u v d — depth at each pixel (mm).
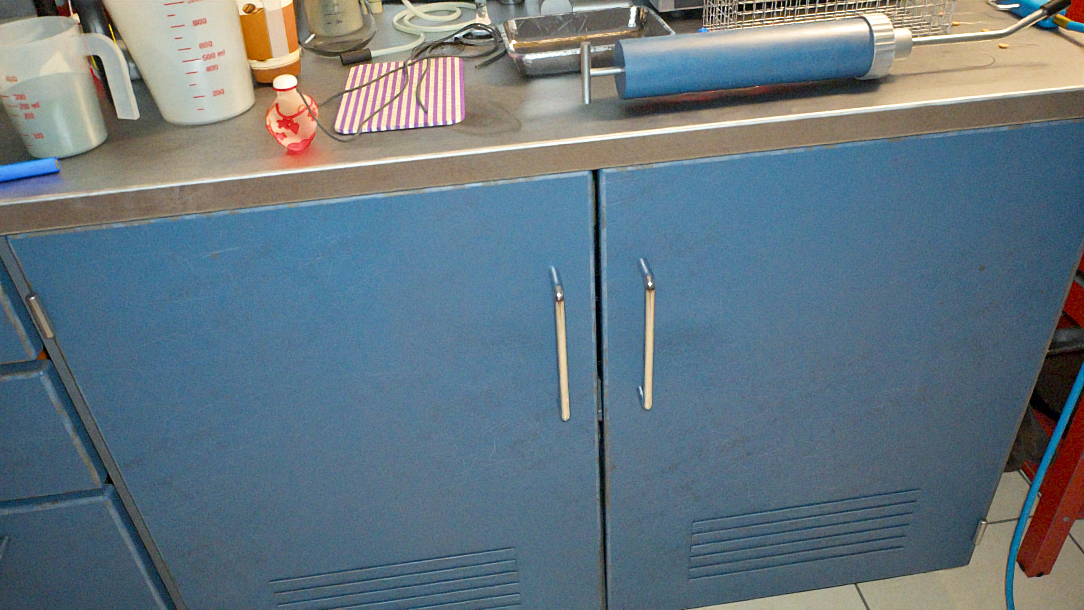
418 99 881
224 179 775
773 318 979
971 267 974
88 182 781
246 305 877
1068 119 880
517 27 1020
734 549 1213
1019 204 932
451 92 900
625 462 1082
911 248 947
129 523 1054
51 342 895
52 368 912
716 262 923
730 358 1005
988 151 888
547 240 880
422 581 1164
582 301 930
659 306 947
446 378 966
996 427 1138
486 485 1073
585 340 961
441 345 939
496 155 796
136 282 845
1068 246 975
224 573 1103
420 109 866
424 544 1121
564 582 1205
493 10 1154
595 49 916
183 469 993
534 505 1106
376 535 1099
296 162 790
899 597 1397
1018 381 1093
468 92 910
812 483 1153
